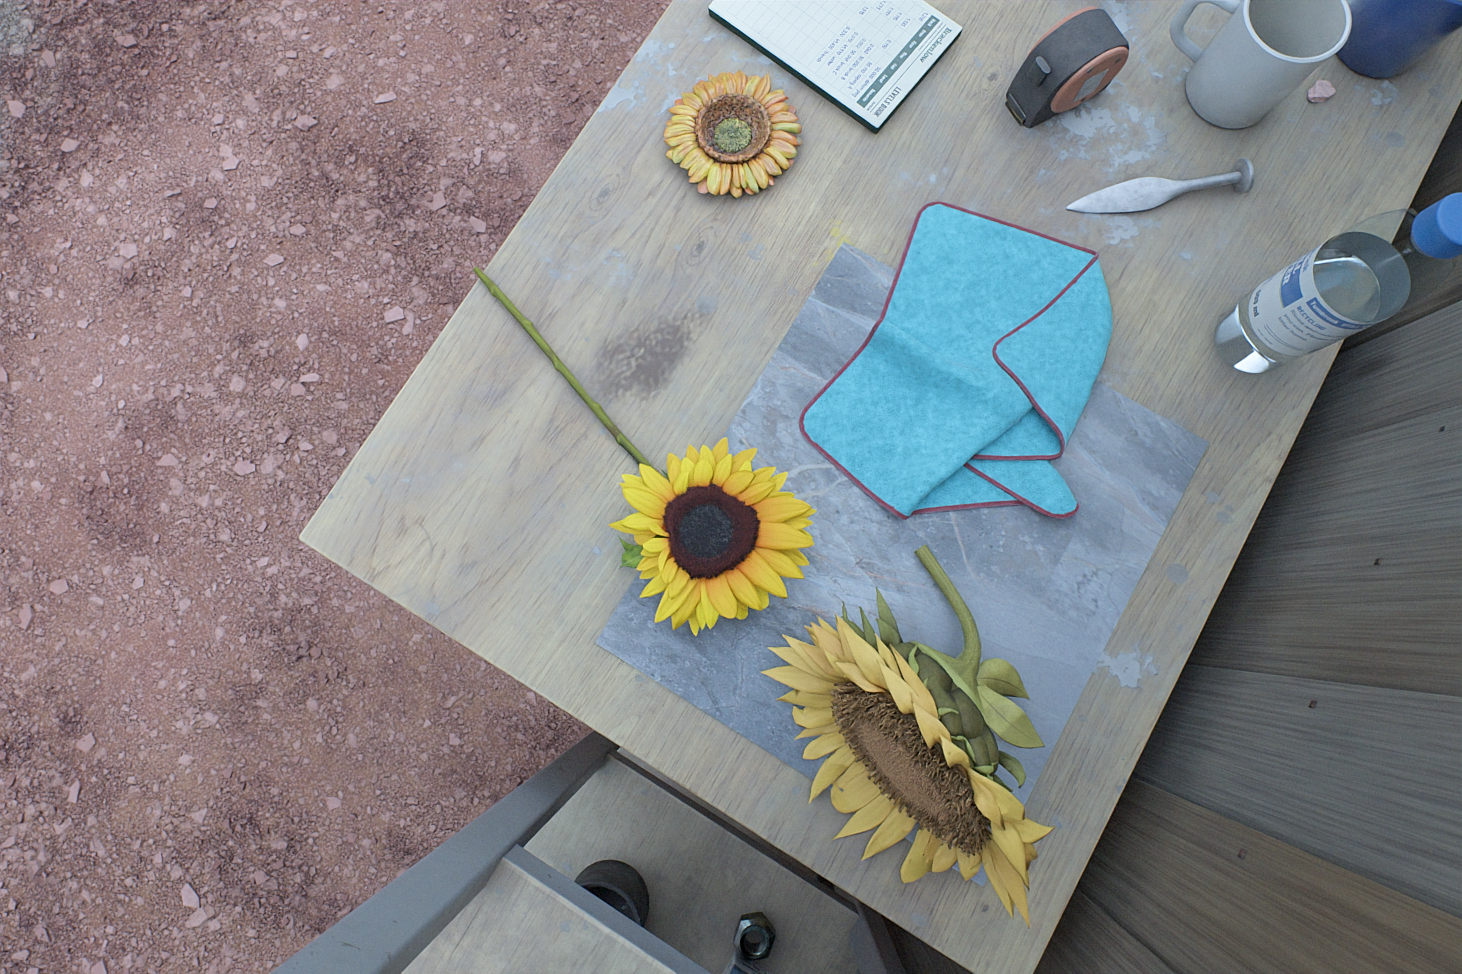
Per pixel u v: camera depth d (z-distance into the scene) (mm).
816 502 664
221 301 1642
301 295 1642
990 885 611
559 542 662
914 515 661
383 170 1692
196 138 1708
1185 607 648
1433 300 651
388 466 675
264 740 1484
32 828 1461
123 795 1470
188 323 1633
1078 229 707
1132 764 626
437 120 1711
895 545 657
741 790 626
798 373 684
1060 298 686
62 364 1619
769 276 702
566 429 679
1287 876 471
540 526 664
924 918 608
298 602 1529
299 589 1533
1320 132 722
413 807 1460
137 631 1521
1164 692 636
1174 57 737
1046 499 651
